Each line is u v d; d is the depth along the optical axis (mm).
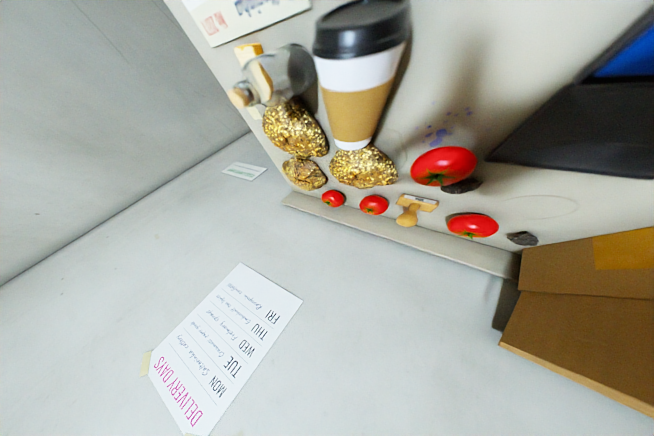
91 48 420
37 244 504
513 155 145
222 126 759
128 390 278
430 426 202
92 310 384
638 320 127
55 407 282
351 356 254
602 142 113
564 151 127
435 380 224
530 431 188
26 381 315
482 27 93
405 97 142
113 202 593
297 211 462
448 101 131
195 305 348
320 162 291
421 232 339
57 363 325
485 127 137
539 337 170
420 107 144
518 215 207
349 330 275
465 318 258
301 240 401
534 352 164
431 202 245
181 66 562
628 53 77
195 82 611
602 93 95
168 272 412
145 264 441
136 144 568
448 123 146
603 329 138
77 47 406
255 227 453
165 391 267
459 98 127
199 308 340
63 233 535
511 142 136
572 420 187
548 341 162
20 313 415
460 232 238
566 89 96
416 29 105
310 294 321
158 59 515
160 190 667
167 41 512
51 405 284
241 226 465
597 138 113
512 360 223
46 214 490
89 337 346
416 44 110
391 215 361
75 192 513
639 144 107
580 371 131
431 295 285
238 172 640
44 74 390
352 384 236
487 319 253
